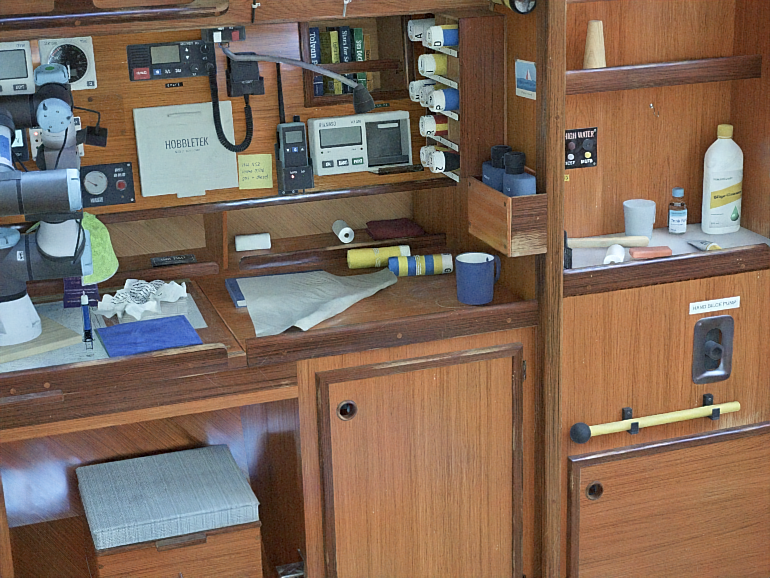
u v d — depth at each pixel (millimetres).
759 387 2968
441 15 2770
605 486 2894
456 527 2826
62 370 2449
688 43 3044
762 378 2964
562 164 2612
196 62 2862
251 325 2708
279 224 3311
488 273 2771
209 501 2740
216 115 2862
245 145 2900
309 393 2643
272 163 2965
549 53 2539
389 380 2677
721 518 3021
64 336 2622
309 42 2934
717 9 3043
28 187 2359
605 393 2842
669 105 3073
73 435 3134
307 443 2673
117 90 2834
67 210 2401
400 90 3018
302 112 2967
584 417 2842
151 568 2704
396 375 2679
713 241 3040
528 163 2710
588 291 2758
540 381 2764
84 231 2566
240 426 3247
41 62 2767
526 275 2790
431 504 2791
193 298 2884
